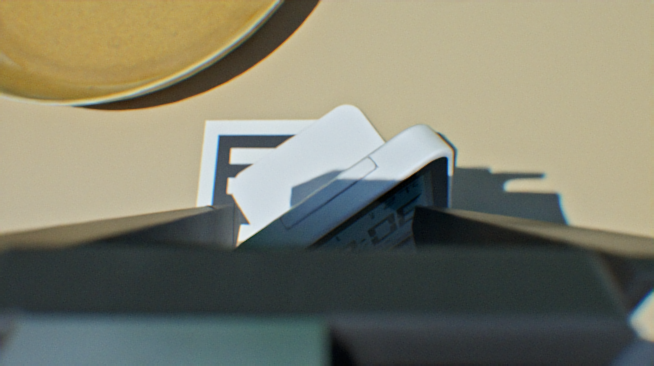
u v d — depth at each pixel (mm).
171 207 203
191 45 216
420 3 214
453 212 105
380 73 207
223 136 209
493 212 185
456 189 189
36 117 224
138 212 205
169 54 216
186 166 207
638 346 166
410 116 200
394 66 207
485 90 199
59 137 220
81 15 228
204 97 215
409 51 208
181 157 209
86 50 223
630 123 187
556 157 188
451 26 209
